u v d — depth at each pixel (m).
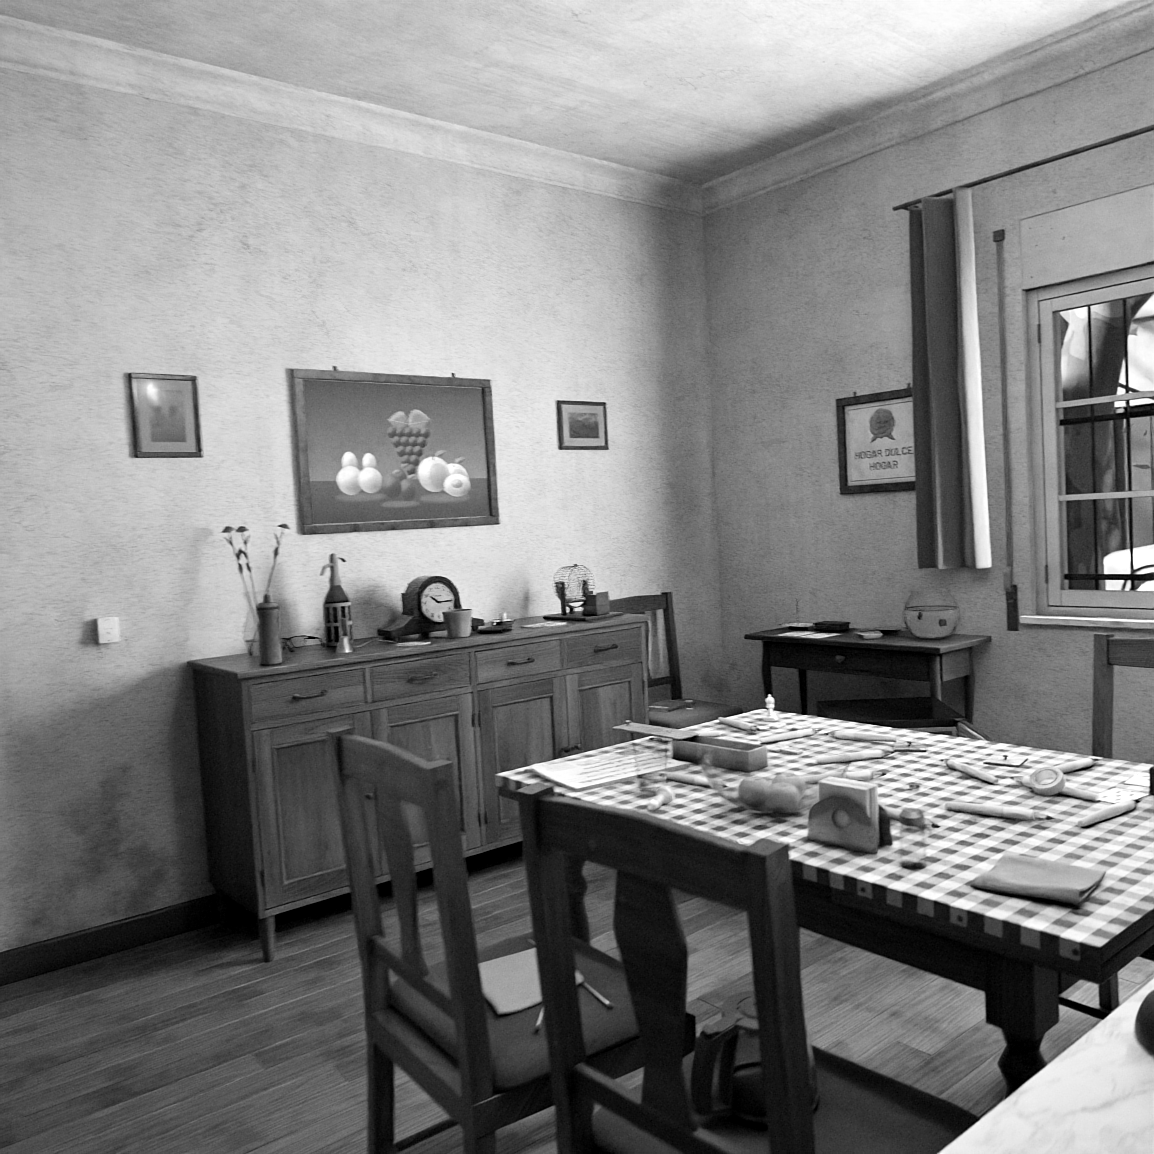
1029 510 3.734
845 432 4.329
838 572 4.425
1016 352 3.718
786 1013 1.037
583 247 4.411
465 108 3.723
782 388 4.589
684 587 4.829
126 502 3.207
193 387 3.322
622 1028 1.663
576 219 4.384
